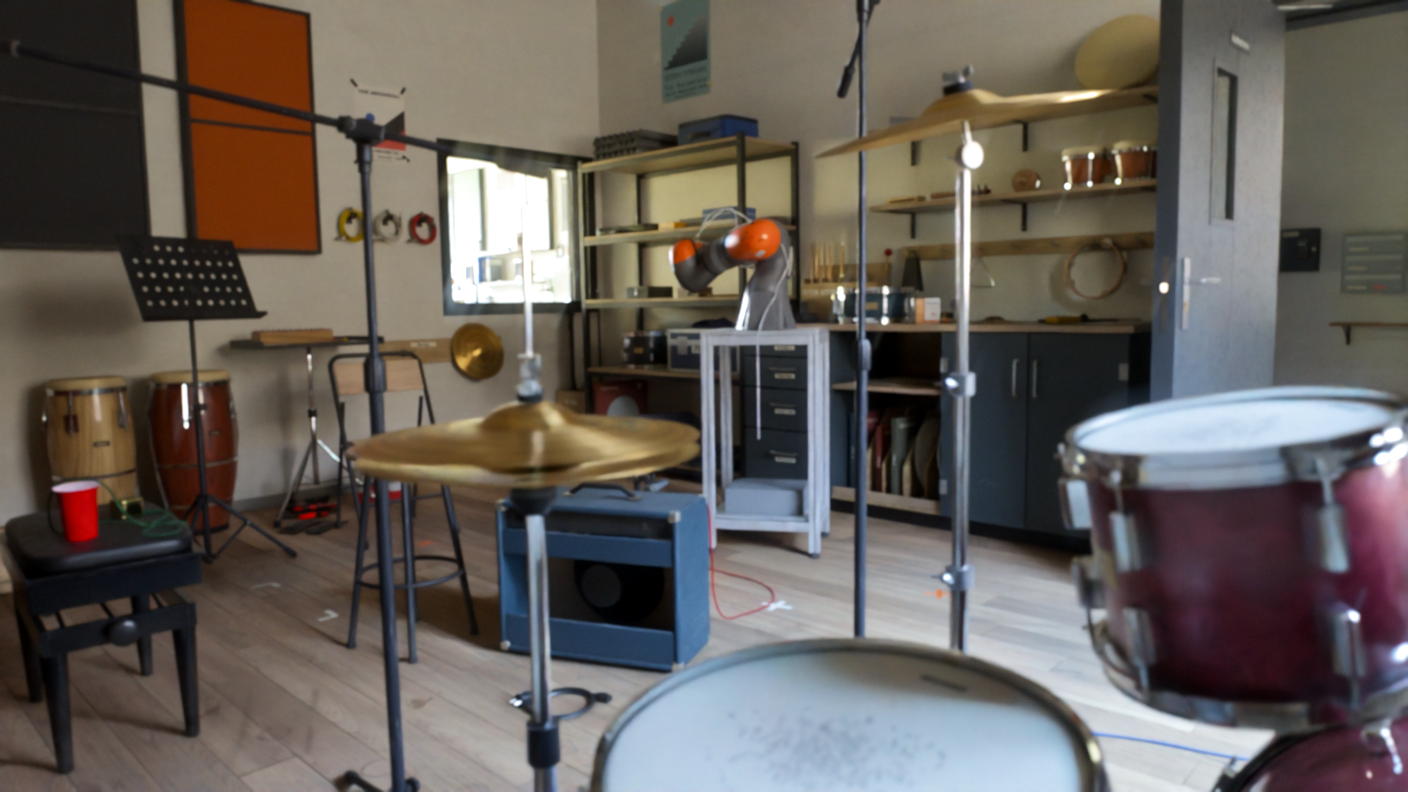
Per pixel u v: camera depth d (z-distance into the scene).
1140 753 1.992
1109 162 3.730
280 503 4.727
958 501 1.276
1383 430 0.667
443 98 5.281
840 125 4.815
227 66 4.335
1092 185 3.689
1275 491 0.674
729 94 5.322
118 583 1.992
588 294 5.637
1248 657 0.699
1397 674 0.685
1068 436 0.838
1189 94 2.769
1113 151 3.653
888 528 4.040
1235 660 0.705
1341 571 0.647
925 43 4.436
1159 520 0.727
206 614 3.025
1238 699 0.700
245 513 4.551
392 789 1.639
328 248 4.842
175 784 1.925
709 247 3.806
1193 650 0.725
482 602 3.118
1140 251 3.836
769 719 0.742
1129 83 3.629
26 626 2.107
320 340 4.518
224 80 4.329
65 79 3.861
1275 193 3.395
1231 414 0.844
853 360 1.857
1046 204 4.096
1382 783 0.804
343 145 4.868
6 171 3.732
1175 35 2.725
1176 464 0.702
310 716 2.252
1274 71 3.311
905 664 0.823
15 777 1.953
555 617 2.824
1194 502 0.703
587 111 6.052
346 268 4.921
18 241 3.780
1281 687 0.691
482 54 5.450
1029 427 3.599
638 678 2.460
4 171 3.727
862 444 1.868
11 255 3.835
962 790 0.623
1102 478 0.759
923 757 0.669
